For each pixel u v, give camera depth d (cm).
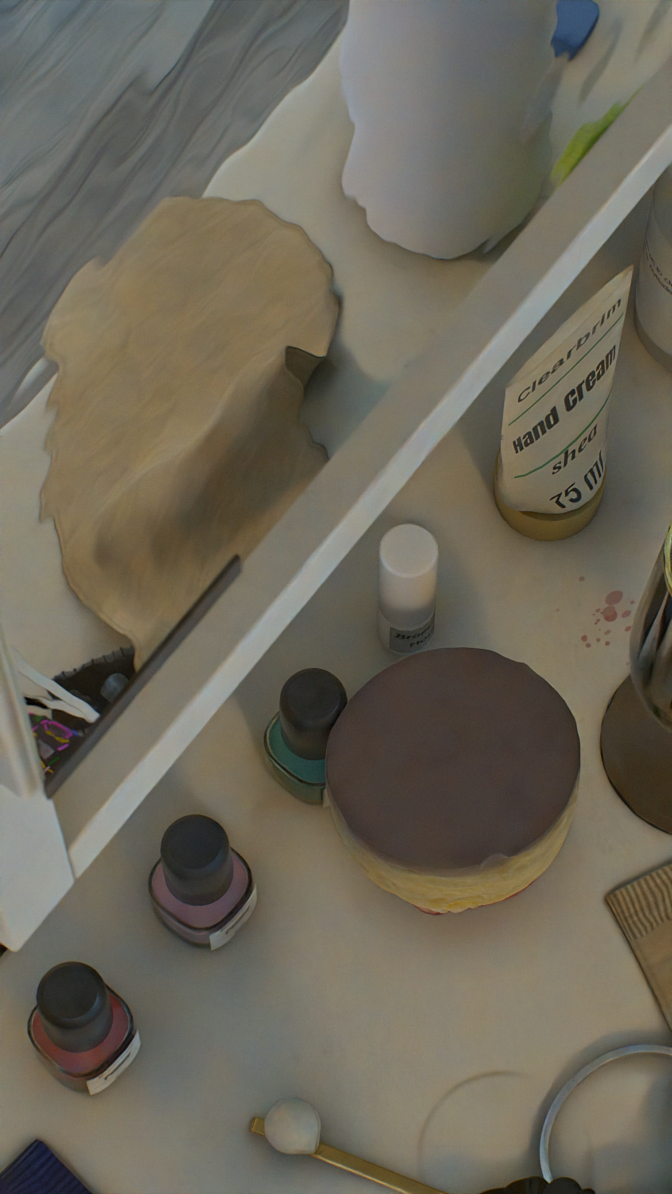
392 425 63.0
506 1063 102.8
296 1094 102.5
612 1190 101.3
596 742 106.9
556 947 104.3
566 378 101.7
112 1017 99.9
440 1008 103.5
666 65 66.0
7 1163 101.7
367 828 98.6
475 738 100.1
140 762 60.4
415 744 100.1
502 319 63.9
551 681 107.7
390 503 110.2
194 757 106.8
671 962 103.8
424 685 101.2
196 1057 103.0
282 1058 102.9
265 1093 102.5
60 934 104.5
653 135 65.4
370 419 63.0
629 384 111.9
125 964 104.1
